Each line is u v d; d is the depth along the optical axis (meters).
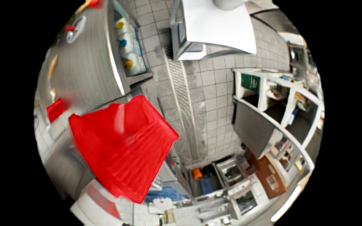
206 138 1.610
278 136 0.676
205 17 0.190
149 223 0.550
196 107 1.279
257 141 0.828
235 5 0.100
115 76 0.206
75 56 0.127
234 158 1.947
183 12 0.183
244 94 1.128
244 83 0.950
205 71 1.051
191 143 1.616
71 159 0.227
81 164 0.304
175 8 0.348
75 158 0.269
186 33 0.228
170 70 1.001
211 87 1.162
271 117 0.632
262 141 0.732
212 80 1.116
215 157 2.019
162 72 1.001
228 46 0.264
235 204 0.892
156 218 0.765
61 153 0.150
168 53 0.899
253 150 0.911
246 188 1.119
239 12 0.152
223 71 1.067
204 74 1.069
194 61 0.978
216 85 1.155
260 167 1.463
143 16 0.590
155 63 0.937
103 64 0.191
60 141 0.174
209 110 1.330
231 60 0.994
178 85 1.101
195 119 1.373
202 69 1.035
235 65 1.031
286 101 0.708
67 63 0.118
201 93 1.188
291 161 0.253
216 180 1.961
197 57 0.839
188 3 0.152
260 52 0.904
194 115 1.337
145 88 0.531
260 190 1.084
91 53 0.156
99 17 0.083
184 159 1.849
